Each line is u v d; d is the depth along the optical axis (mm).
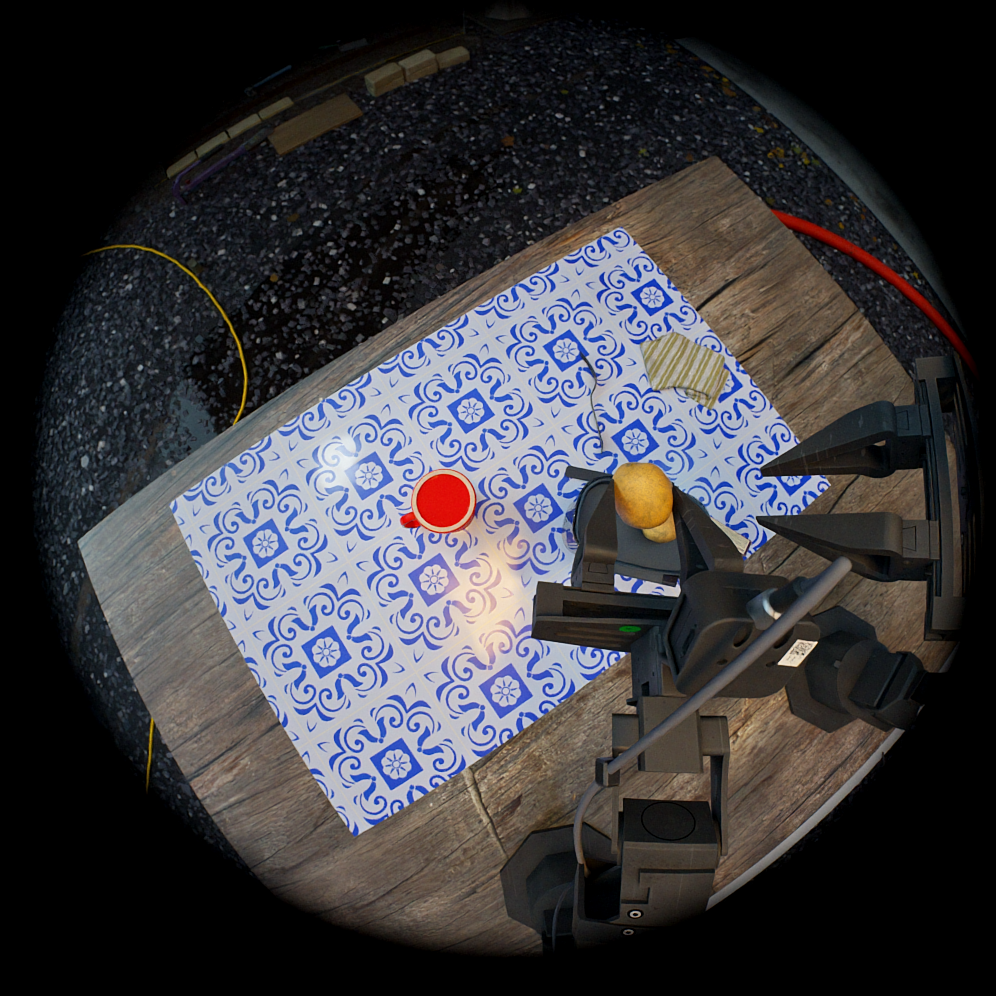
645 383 748
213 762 607
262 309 1770
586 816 606
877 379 764
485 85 2069
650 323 772
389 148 1964
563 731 633
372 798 605
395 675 644
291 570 673
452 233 1859
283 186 1908
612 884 207
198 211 1879
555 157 1962
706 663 149
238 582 667
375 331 1754
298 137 1962
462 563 680
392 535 687
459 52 2076
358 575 674
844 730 633
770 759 625
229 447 713
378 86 1990
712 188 846
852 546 187
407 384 740
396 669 646
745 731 634
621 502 299
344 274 1803
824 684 598
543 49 2150
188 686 631
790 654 144
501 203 1893
